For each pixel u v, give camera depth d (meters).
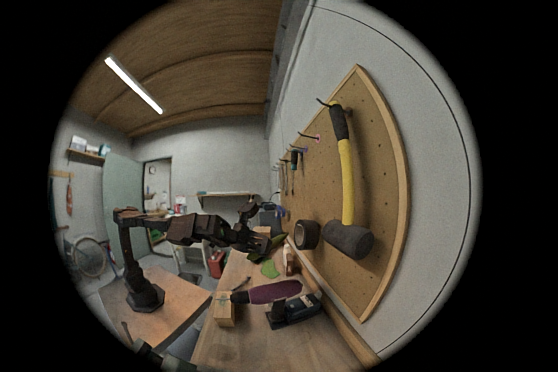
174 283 0.359
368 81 0.107
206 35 0.341
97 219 0.662
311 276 0.402
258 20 0.267
